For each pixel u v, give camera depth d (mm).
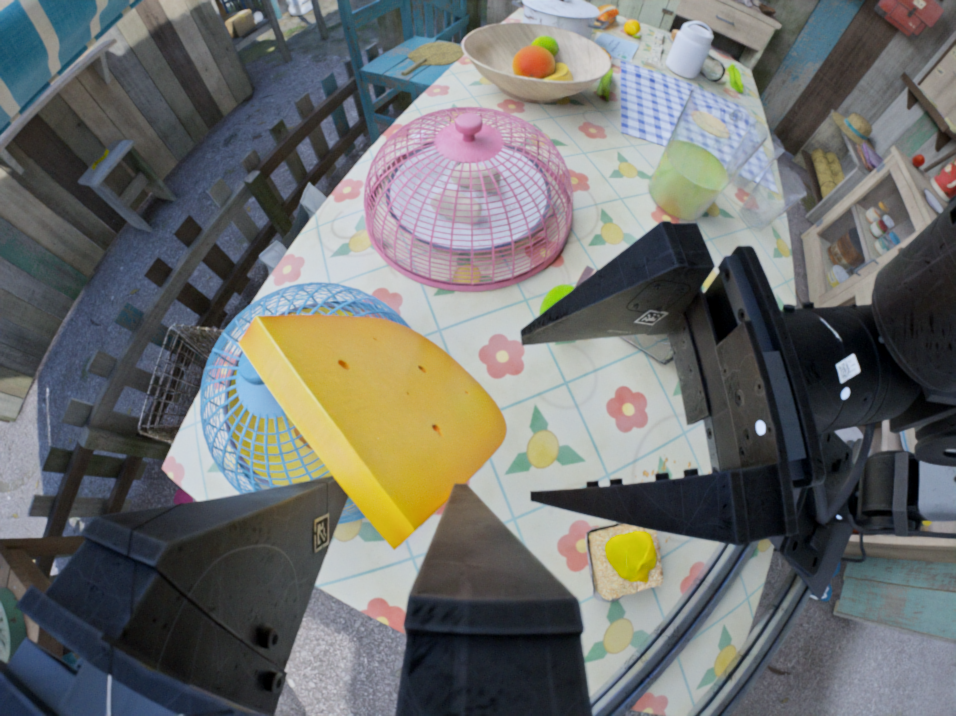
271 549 79
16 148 775
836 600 840
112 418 885
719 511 91
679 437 375
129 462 965
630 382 399
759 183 530
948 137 629
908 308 70
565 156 534
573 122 572
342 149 1494
